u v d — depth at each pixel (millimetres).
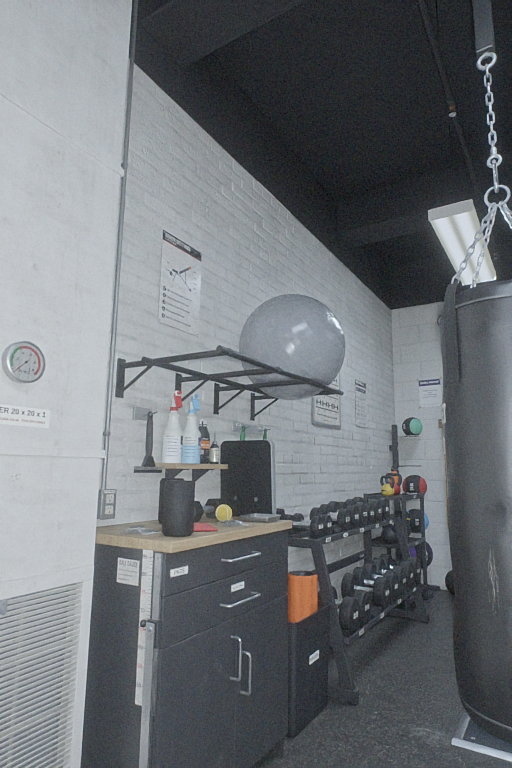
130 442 1920
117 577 1489
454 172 3613
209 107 2582
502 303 1163
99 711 1445
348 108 3049
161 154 2221
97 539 1560
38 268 1354
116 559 1503
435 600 4233
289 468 3025
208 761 1493
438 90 2895
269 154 3132
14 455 1251
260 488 2138
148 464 1899
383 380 4864
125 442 1901
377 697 2411
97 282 1530
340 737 2046
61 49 1482
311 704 2175
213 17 2118
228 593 1649
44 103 1414
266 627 1835
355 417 4115
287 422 3056
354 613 2494
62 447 1374
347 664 2377
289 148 3400
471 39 2550
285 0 2036
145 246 2083
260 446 2160
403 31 2509
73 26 1529
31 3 1404
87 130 1544
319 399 3472
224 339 2532
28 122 1364
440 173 3669
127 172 2025
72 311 1440
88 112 1554
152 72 2207
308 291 3498
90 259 1513
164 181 2224
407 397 5080
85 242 1502
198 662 1490
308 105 3028
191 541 1477
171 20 2135
